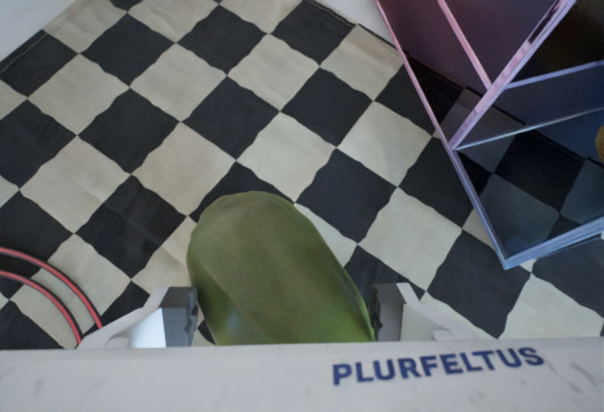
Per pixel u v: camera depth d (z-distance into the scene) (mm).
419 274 205
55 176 215
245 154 225
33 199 210
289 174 221
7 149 219
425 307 137
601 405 86
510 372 95
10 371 92
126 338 116
